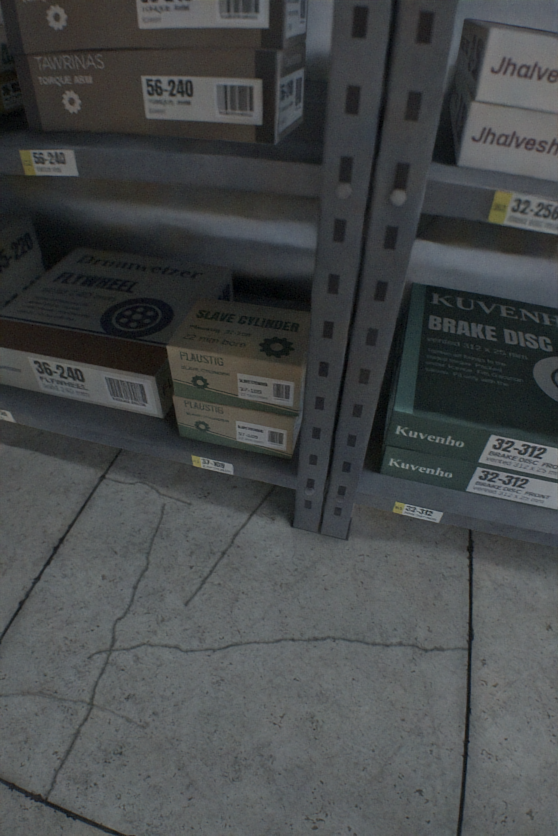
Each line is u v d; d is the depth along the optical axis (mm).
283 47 355
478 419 552
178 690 553
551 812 447
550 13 565
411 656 585
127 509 741
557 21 569
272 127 394
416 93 307
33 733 508
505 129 345
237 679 564
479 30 349
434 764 494
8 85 525
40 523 718
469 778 482
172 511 740
